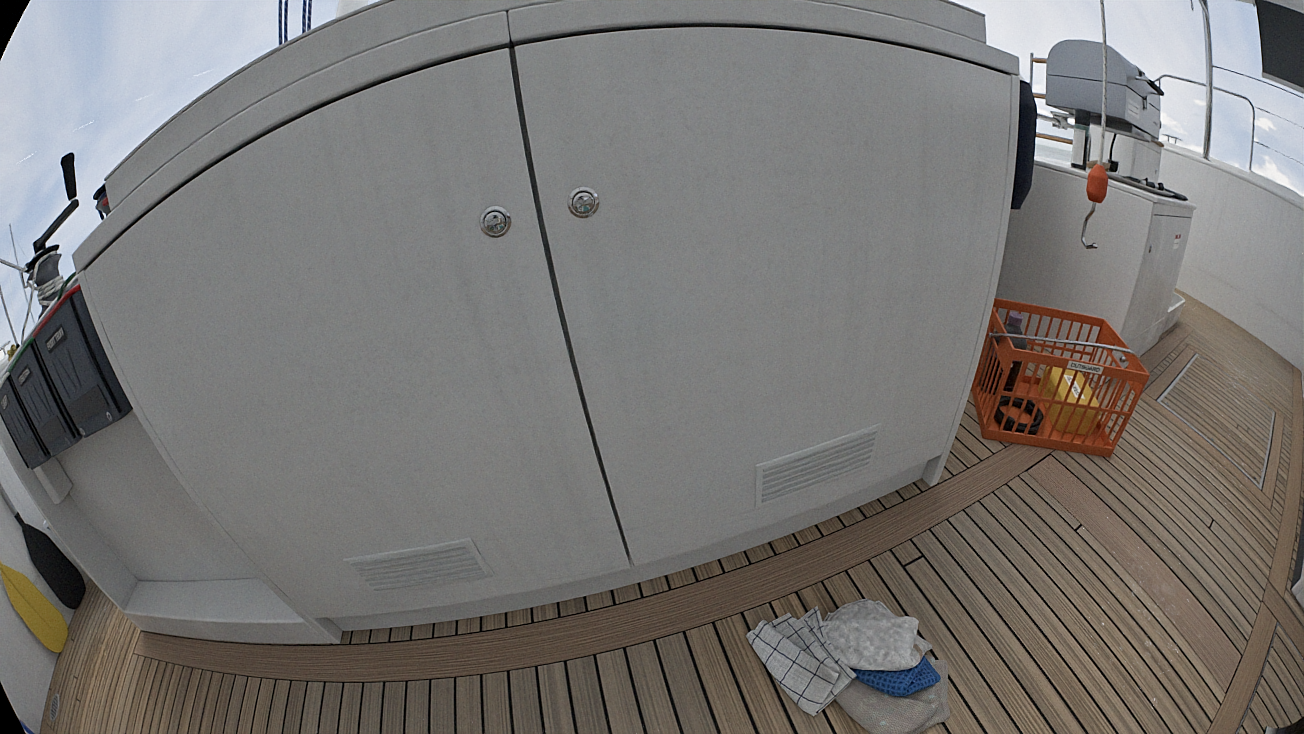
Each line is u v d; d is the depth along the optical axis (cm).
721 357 47.6
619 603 66.8
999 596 55.2
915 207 45.0
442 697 50.6
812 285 46.3
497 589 57.2
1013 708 38.6
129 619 39.1
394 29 23.2
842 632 53.3
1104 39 42.0
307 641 53.6
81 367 19.0
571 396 44.7
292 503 40.1
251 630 48.6
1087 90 76.6
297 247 28.5
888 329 53.1
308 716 41.6
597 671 56.1
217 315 27.5
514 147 31.4
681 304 43.1
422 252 33.1
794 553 71.7
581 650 59.3
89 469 30.0
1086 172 84.7
